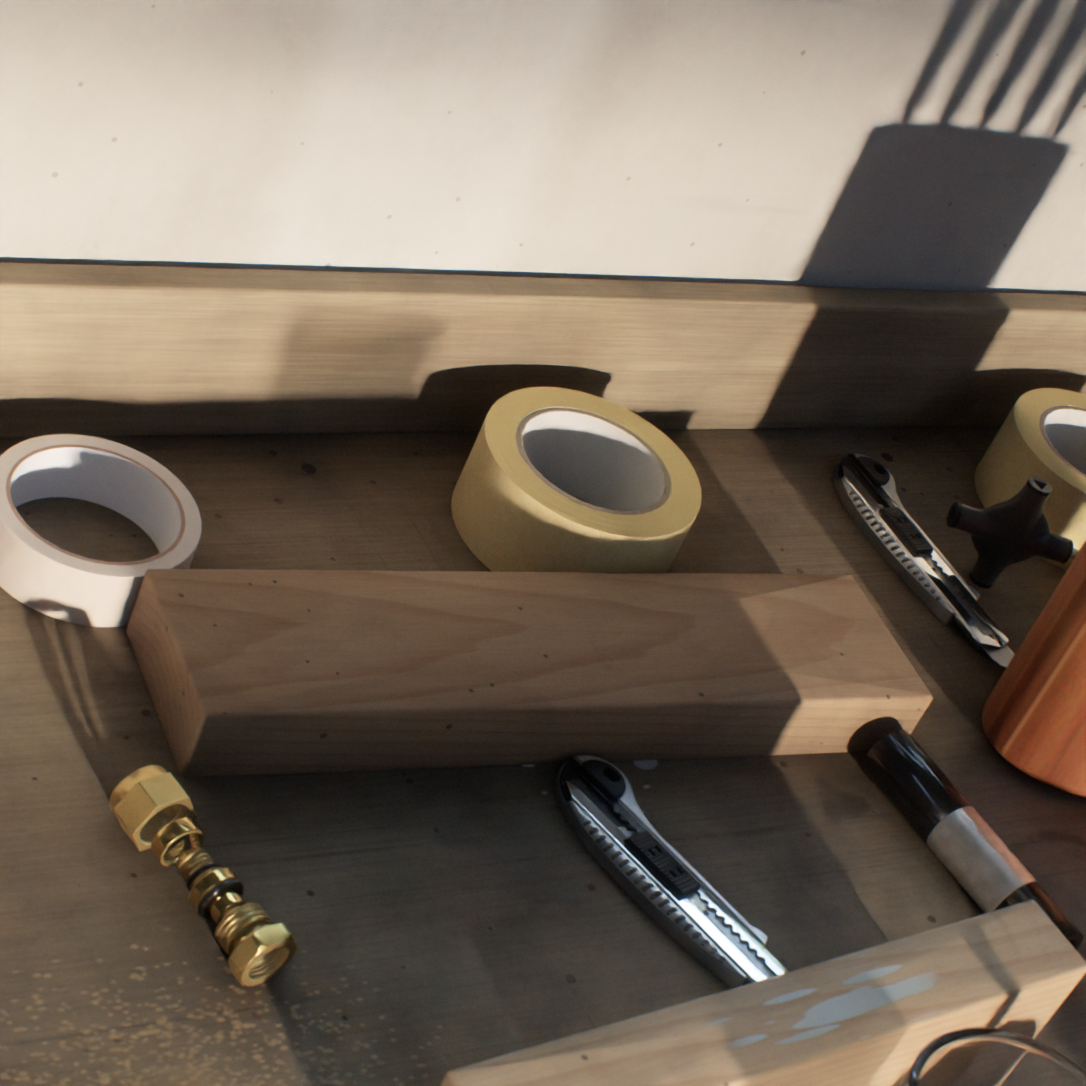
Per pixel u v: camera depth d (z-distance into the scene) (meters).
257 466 1.156
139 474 1.077
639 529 1.135
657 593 1.122
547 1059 0.806
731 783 1.095
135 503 1.086
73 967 0.883
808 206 1.261
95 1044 0.859
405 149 1.114
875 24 1.185
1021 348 1.390
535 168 1.158
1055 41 1.250
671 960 0.994
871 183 1.269
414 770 1.029
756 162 1.220
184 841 0.940
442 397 1.210
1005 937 0.937
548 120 1.139
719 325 1.261
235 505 1.127
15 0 0.968
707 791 1.085
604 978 0.972
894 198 1.285
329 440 1.192
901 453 1.375
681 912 1.003
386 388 1.188
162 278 1.087
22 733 0.965
